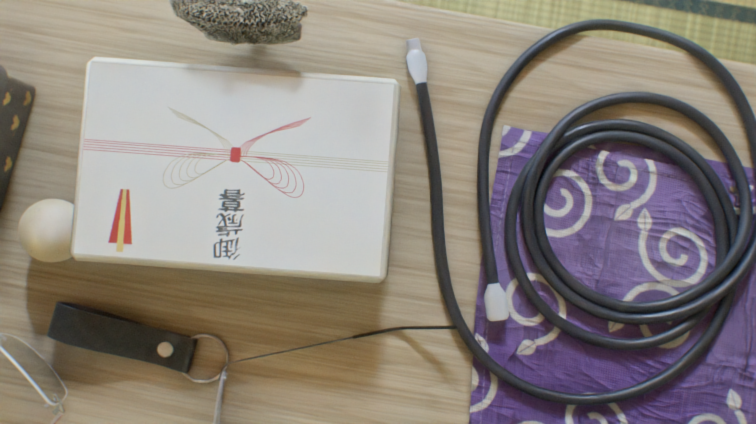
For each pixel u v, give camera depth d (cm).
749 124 47.5
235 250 42.6
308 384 47.5
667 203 47.7
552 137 46.5
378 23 48.4
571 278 46.8
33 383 43.9
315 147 42.8
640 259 47.6
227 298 47.7
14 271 47.8
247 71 43.2
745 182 47.0
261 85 43.0
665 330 47.4
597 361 47.3
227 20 41.2
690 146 47.4
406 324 47.6
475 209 47.9
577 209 47.7
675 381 47.3
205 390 47.5
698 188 47.7
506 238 47.0
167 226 42.7
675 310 46.6
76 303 47.7
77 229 42.7
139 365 47.6
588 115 48.2
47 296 47.8
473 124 48.2
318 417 47.4
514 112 48.2
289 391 47.5
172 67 43.1
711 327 46.8
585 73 48.3
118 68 43.0
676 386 47.3
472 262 47.8
